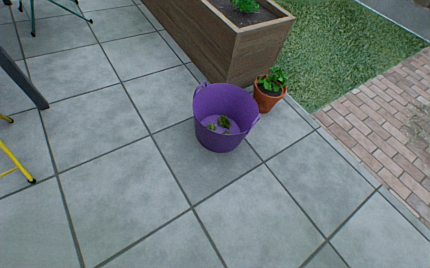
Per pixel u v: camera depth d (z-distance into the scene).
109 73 1.468
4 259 0.819
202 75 1.593
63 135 1.152
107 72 1.471
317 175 1.233
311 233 1.038
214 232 0.979
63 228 0.906
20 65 1.397
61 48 1.546
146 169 1.109
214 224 0.999
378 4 2.760
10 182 0.981
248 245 0.968
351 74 1.851
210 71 1.482
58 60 1.471
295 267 0.944
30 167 1.032
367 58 2.075
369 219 1.122
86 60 1.510
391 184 1.269
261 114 1.448
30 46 1.513
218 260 0.918
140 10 2.002
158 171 1.112
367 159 1.352
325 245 1.015
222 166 1.181
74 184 1.014
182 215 1.003
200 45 1.451
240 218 1.032
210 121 1.345
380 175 1.295
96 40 1.655
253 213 1.054
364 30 2.426
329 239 1.036
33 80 1.340
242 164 1.206
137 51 1.647
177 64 1.626
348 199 1.173
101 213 0.959
